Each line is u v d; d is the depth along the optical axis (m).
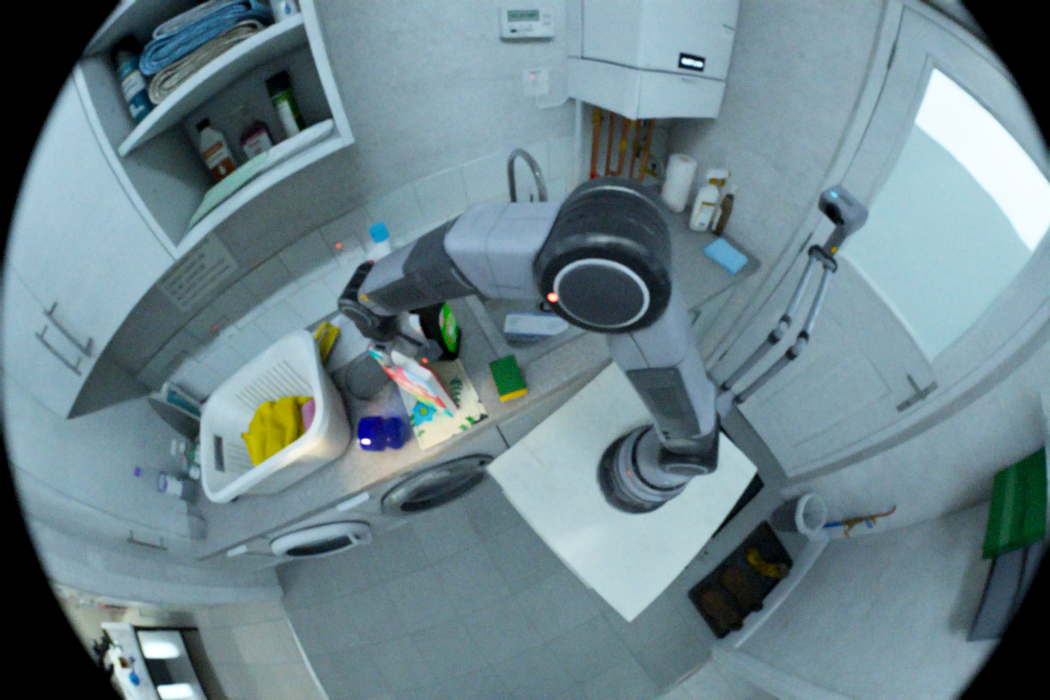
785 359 0.424
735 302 1.199
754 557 1.088
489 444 0.960
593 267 0.151
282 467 0.490
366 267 0.304
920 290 0.451
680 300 0.216
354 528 0.883
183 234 0.268
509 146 0.809
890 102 0.266
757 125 0.688
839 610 0.501
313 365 0.548
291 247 0.649
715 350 1.548
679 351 0.207
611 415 0.801
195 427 0.573
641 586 0.561
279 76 0.285
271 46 0.188
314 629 0.910
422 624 1.028
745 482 0.671
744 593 0.937
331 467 0.621
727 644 0.824
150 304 0.393
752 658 0.622
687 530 0.624
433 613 1.066
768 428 1.384
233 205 0.291
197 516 0.477
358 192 0.673
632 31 0.420
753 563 1.072
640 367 0.234
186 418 0.535
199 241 0.436
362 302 0.285
